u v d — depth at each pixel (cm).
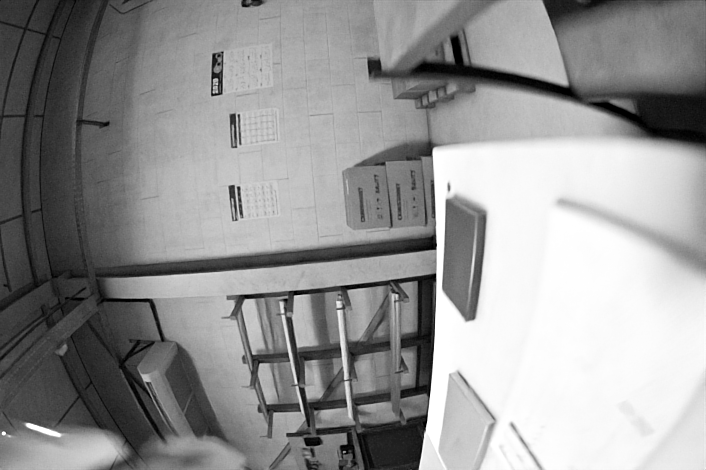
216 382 291.5
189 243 263.5
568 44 43.1
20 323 154.7
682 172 7.5
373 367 306.9
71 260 246.7
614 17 24.5
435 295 261.6
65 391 204.6
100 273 253.9
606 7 25.1
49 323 214.4
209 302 275.2
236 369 290.9
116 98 226.2
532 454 19.9
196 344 281.2
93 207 242.6
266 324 285.4
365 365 305.3
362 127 263.7
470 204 38.3
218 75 239.3
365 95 258.8
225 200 261.3
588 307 16.7
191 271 266.6
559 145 20.4
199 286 231.3
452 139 225.5
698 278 5.7
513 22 116.6
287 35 240.1
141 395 285.6
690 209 7.1
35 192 212.9
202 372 287.7
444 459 43.5
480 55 160.0
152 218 254.8
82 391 231.4
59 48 185.5
